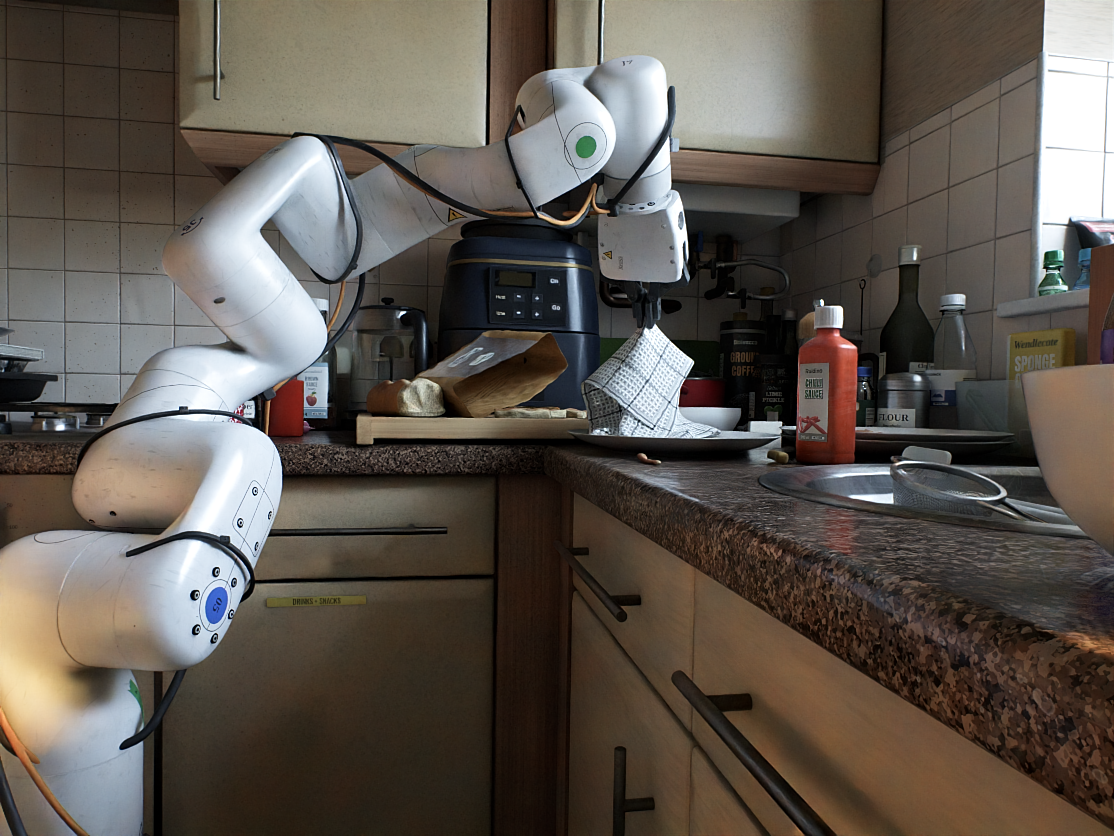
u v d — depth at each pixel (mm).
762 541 358
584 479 754
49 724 509
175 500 561
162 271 1484
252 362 698
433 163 717
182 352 658
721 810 482
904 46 1273
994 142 1057
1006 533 359
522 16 1278
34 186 1440
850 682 335
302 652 999
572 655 959
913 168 1233
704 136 1258
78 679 534
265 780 996
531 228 1332
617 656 752
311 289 1533
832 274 1477
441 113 1261
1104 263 741
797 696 380
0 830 512
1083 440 213
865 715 321
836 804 343
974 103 1096
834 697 346
